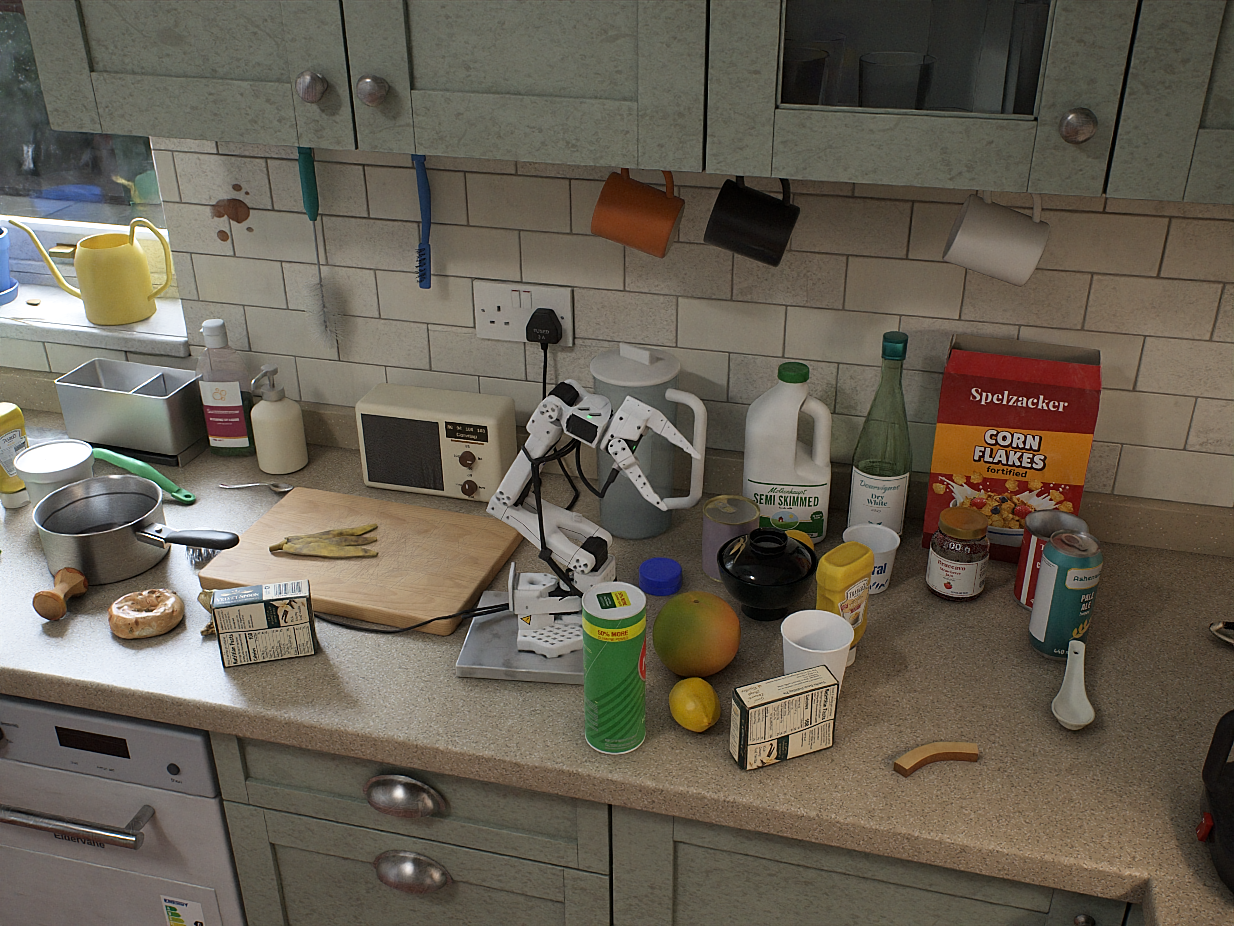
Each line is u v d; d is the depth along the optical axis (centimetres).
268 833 154.3
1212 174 118.6
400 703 140.3
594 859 141.6
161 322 203.3
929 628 152.5
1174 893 115.6
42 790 161.8
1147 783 128.5
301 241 183.5
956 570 154.7
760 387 175.2
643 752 132.8
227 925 165.1
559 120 132.6
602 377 160.3
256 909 161.9
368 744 136.7
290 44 136.5
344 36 134.8
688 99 128.0
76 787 159.8
